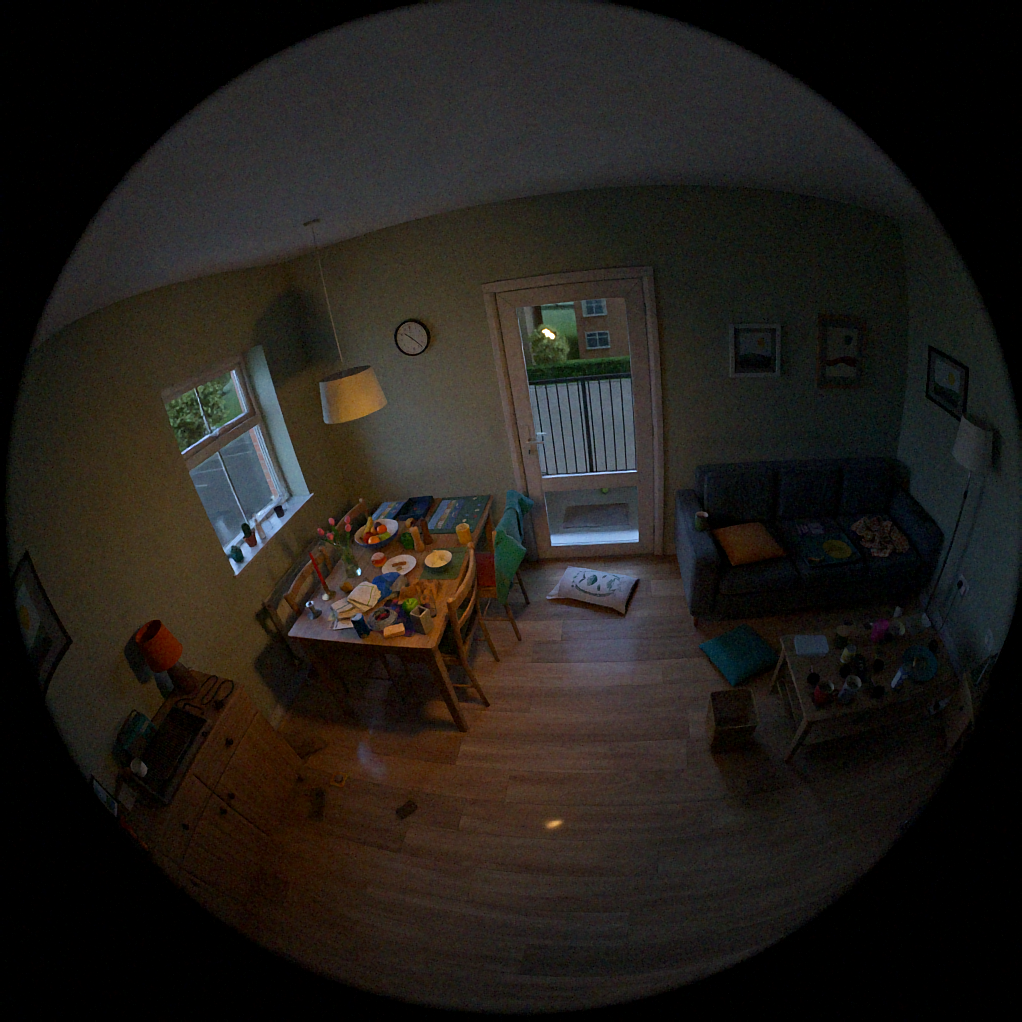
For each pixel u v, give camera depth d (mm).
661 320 2608
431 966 1112
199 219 987
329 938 1194
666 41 417
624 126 1052
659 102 808
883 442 2663
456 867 1622
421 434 3268
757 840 1445
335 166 1035
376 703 2584
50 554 1081
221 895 1066
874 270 2074
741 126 915
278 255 2327
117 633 1431
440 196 1922
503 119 934
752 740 1939
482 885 1529
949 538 1985
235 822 1433
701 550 2470
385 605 2246
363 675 2550
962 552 1813
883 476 2504
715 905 1213
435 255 2603
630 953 1096
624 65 579
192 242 1204
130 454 1602
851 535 2520
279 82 395
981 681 1124
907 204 1142
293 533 2892
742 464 2898
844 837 1234
